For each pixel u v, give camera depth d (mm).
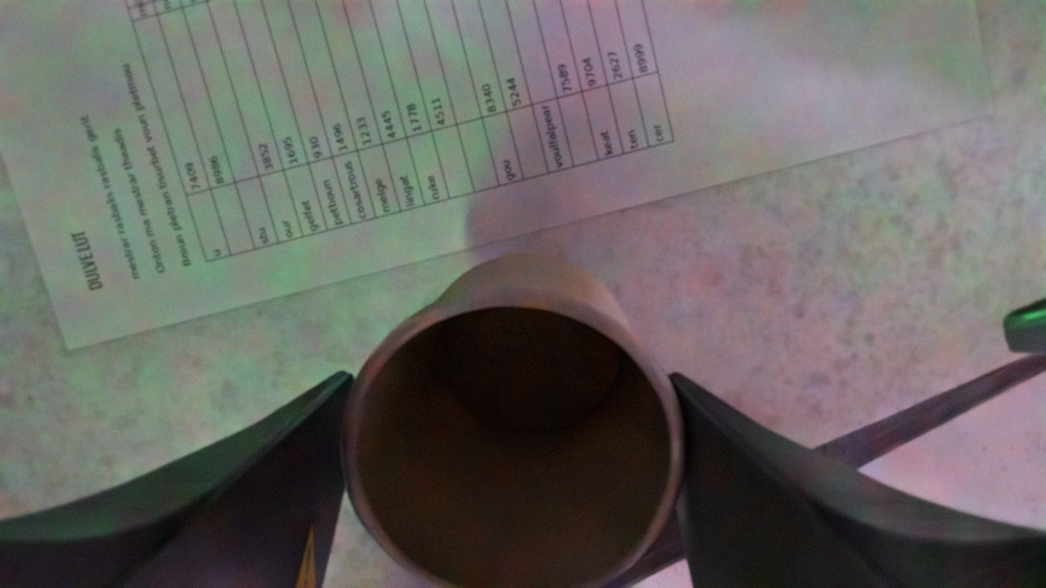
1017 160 229
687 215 232
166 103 228
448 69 226
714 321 236
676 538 359
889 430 349
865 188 230
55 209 232
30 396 241
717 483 115
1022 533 66
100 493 83
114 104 228
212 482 87
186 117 228
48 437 242
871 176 230
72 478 244
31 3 224
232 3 224
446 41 225
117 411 241
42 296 236
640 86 226
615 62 225
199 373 239
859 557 72
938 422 330
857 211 231
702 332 236
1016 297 234
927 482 332
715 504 116
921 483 332
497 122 228
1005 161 229
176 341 238
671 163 229
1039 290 234
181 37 225
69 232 233
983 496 333
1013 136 228
